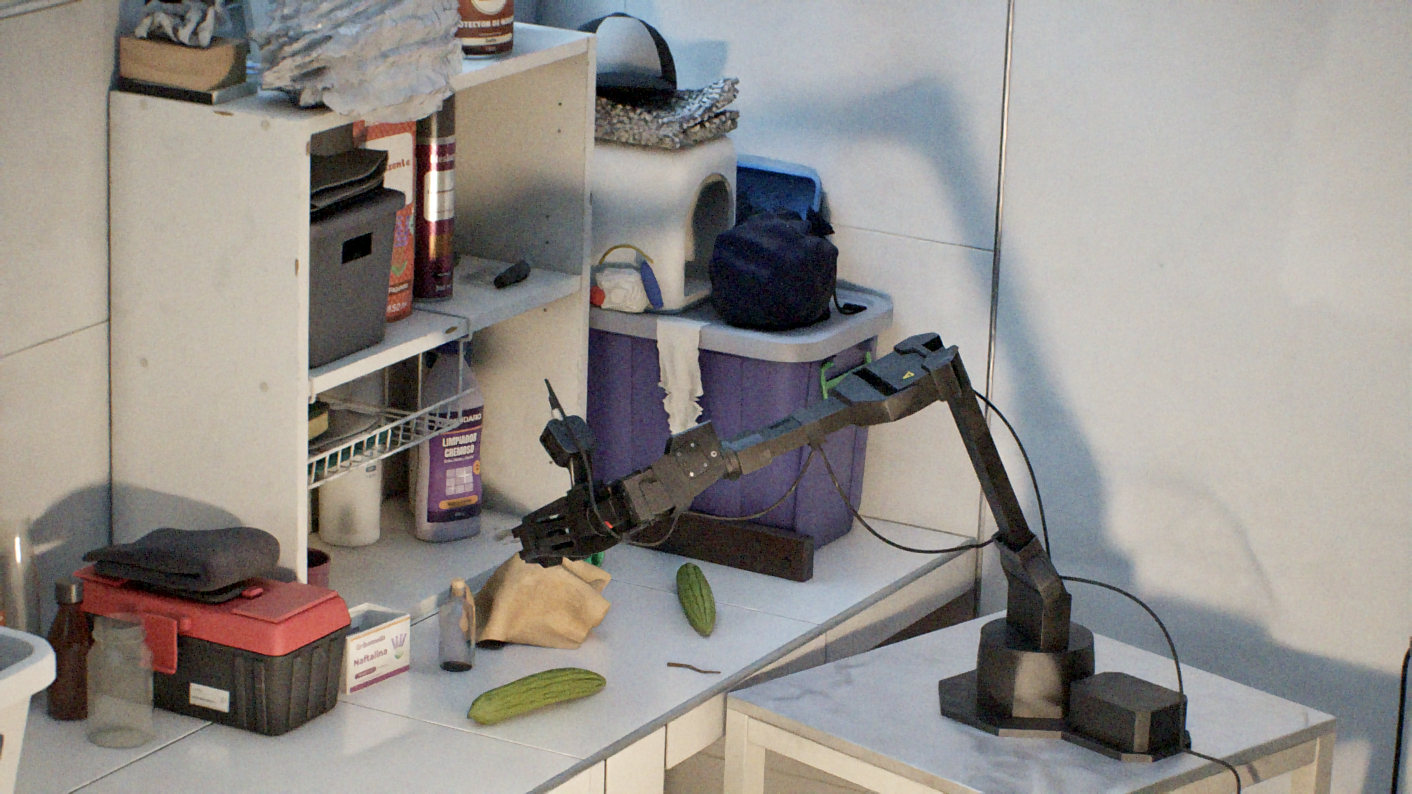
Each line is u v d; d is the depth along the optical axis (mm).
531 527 4342
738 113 5024
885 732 4466
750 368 4911
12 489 4456
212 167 4427
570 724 4448
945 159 5002
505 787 4267
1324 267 4800
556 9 5210
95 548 4609
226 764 4296
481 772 4304
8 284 4384
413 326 4689
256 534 4444
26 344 4431
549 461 5026
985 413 5062
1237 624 4972
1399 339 4778
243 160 4405
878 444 5147
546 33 4854
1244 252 4844
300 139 4363
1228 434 4914
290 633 4340
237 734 4379
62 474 4530
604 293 4964
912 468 5133
